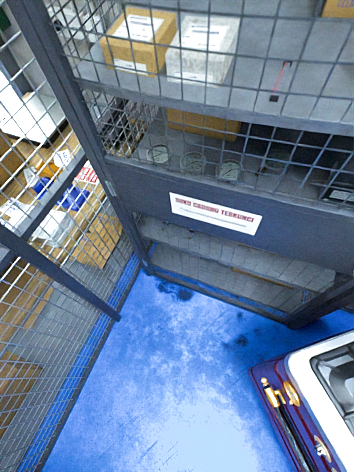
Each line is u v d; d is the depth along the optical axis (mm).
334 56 631
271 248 920
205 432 1438
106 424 1488
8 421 1334
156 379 1562
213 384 1531
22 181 1245
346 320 1649
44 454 1383
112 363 1621
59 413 1389
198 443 1421
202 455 1399
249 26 723
